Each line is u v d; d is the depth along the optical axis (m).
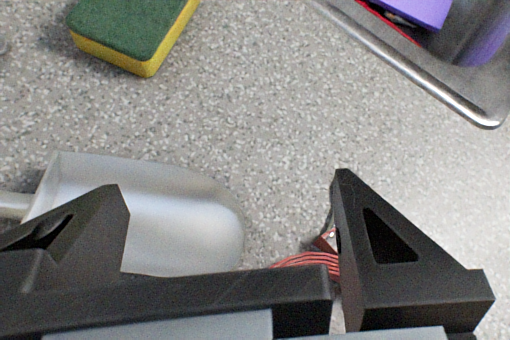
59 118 0.342
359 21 0.433
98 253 0.121
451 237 0.366
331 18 0.427
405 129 0.398
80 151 0.335
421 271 0.117
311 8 0.430
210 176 0.347
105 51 0.351
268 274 0.089
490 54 0.468
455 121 0.412
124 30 0.346
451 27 0.687
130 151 0.342
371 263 0.119
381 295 0.113
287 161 0.364
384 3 0.653
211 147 0.356
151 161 0.342
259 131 0.370
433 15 0.657
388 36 0.433
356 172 0.372
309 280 0.089
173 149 0.349
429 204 0.374
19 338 0.083
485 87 0.431
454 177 0.389
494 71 0.441
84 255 0.112
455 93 0.421
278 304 0.086
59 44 0.366
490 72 0.440
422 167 0.387
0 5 0.369
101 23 0.344
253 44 0.402
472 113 0.414
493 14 0.640
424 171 0.385
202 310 0.084
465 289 0.115
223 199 0.335
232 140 0.362
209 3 0.410
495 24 0.569
